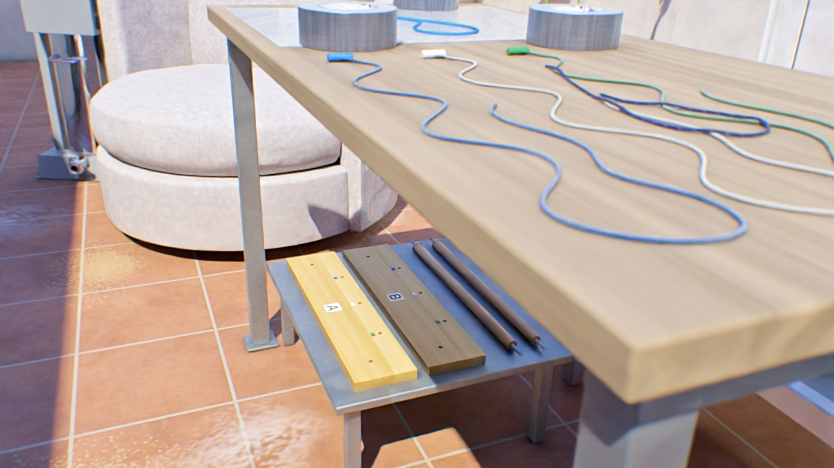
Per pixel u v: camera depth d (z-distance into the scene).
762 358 0.302
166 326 1.696
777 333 0.299
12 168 2.734
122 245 2.114
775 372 0.366
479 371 1.206
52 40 2.480
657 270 0.329
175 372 1.523
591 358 0.297
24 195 2.472
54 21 2.432
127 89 2.043
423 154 0.490
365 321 1.314
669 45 1.029
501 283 0.365
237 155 1.452
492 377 1.208
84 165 2.586
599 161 0.476
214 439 1.328
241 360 1.571
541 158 0.489
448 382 1.175
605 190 0.431
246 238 1.508
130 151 1.923
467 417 1.409
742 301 0.303
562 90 0.709
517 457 1.306
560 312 0.315
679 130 0.572
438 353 1.222
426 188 0.444
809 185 0.451
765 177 0.464
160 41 2.418
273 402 1.436
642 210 0.401
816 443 1.373
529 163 0.478
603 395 0.345
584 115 0.611
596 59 0.895
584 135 0.550
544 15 0.962
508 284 0.358
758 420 1.432
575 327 0.306
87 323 1.699
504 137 0.538
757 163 0.492
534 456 1.310
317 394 1.464
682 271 0.328
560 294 0.313
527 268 0.338
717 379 0.295
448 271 1.560
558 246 0.351
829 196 0.432
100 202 2.433
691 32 3.746
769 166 0.486
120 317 1.729
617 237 0.361
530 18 0.993
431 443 1.334
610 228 0.375
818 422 0.952
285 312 1.594
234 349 1.612
